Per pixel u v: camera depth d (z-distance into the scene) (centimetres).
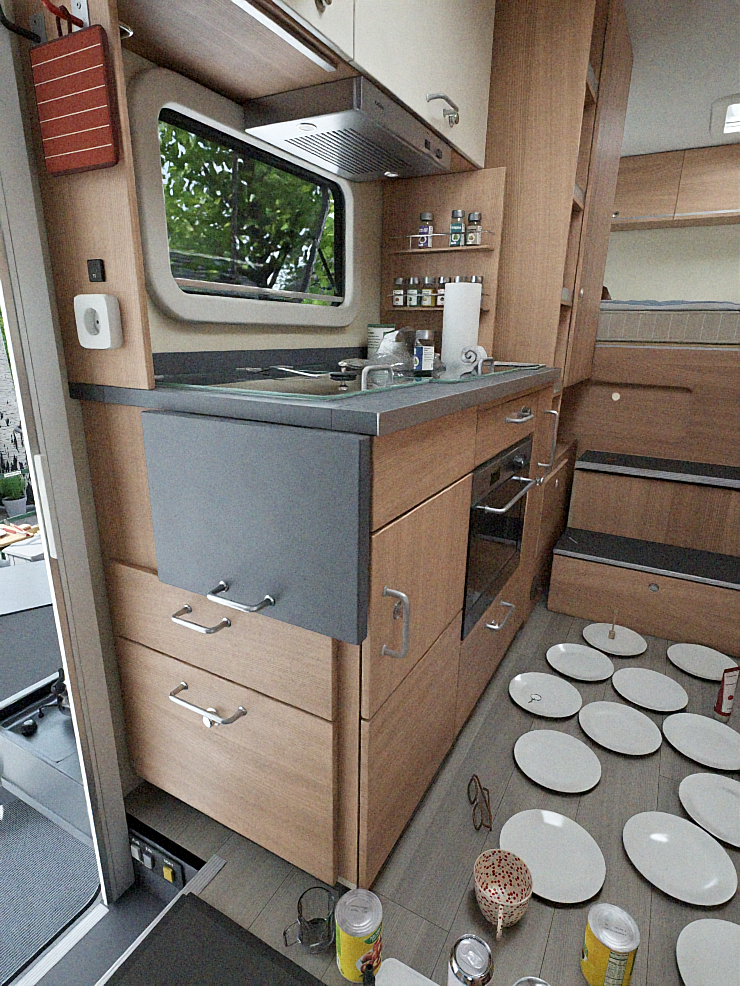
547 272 160.5
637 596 188.3
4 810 216.0
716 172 286.2
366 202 167.6
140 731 111.7
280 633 84.7
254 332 133.3
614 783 127.0
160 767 111.5
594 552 195.9
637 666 172.1
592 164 164.6
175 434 80.7
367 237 171.2
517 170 157.5
